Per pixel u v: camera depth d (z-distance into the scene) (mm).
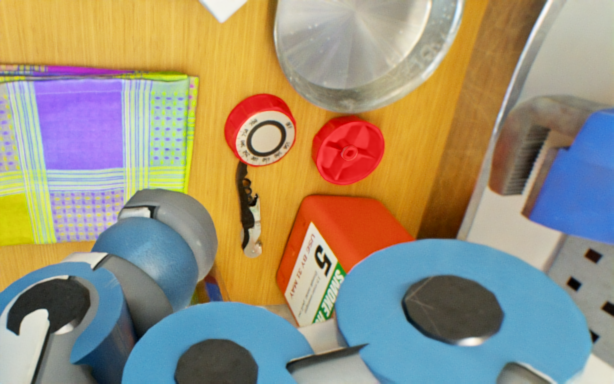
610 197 280
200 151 480
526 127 334
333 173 486
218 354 55
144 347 59
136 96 430
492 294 52
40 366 76
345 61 430
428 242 60
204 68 437
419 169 507
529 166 348
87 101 432
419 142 491
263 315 59
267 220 529
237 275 568
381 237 449
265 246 548
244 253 537
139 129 450
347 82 440
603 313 342
